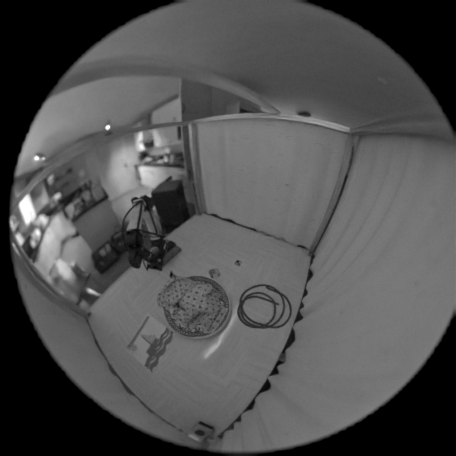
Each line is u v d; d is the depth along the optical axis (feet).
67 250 4.427
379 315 0.352
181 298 1.753
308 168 2.074
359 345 0.325
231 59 2.375
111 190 10.537
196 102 3.821
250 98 0.971
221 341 1.472
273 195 2.756
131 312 1.557
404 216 0.393
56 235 3.743
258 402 0.541
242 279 2.398
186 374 0.940
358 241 0.948
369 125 0.630
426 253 0.166
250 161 2.577
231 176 3.048
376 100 1.992
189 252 2.880
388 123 0.319
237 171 2.849
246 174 2.790
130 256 1.444
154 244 2.409
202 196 3.899
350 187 1.515
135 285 2.030
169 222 6.728
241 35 0.960
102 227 4.897
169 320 1.506
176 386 0.716
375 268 0.550
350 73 1.385
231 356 1.280
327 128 1.507
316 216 2.510
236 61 2.539
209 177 3.382
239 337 1.537
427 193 0.167
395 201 0.480
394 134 0.387
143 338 1.245
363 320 0.471
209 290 1.795
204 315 1.632
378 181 0.744
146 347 1.131
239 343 1.457
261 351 1.342
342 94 3.361
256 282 2.346
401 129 0.237
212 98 4.338
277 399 0.484
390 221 0.534
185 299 1.579
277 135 2.016
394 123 0.256
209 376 0.976
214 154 2.876
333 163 1.797
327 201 2.192
